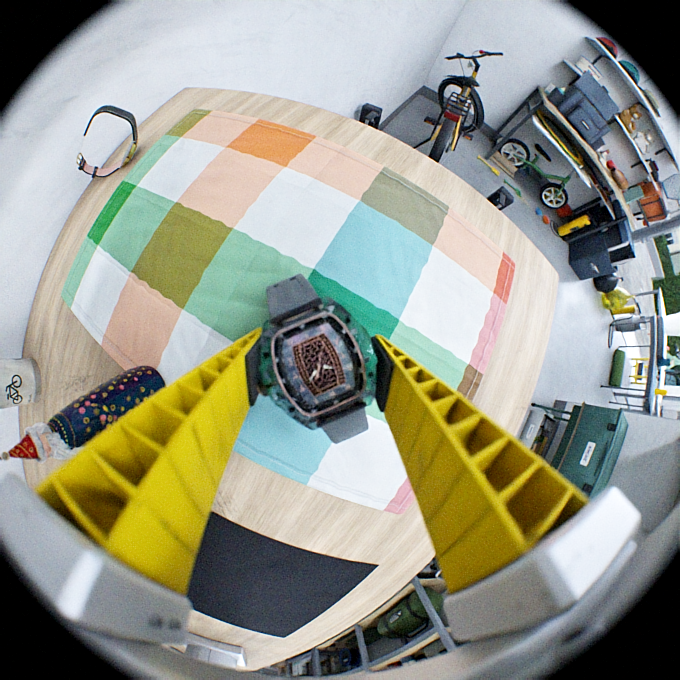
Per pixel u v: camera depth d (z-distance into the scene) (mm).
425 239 154
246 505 128
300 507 133
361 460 140
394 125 1182
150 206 128
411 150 160
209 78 156
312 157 147
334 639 797
